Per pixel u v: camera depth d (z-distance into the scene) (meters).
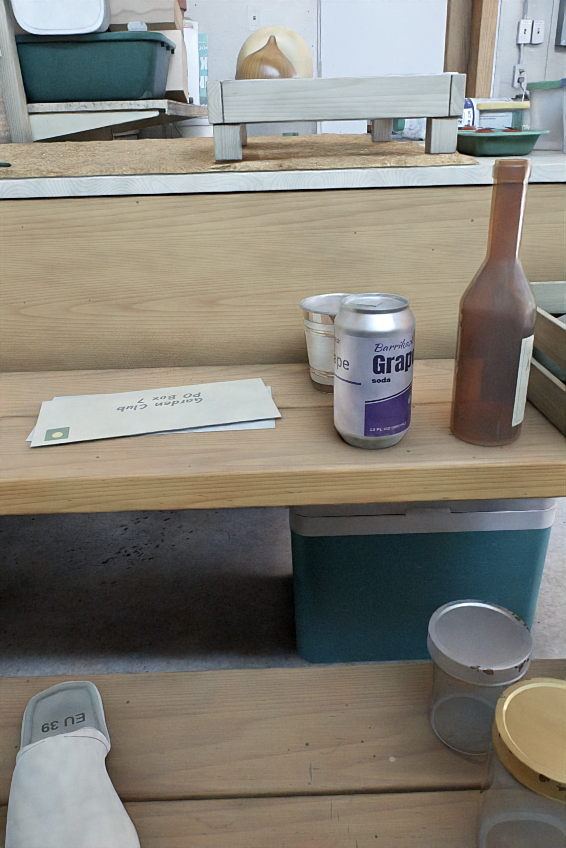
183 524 1.597
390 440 0.561
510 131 0.818
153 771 0.526
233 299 0.750
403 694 0.589
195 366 0.782
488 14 1.529
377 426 0.550
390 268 0.738
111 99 1.716
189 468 0.546
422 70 3.491
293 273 0.739
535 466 0.544
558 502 1.641
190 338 0.768
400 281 0.745
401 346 0.527
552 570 1.400
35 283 0.738
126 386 0.718
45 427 0.618
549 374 0.605
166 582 1.398
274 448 0.574
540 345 0.613
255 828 0.482
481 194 0.708
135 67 1.668
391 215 0.715
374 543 1.069
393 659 1.178
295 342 0.772
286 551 1.487
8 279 0.736
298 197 0.706
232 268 0.735
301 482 0.546
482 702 0.579
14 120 1.652
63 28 1.585
